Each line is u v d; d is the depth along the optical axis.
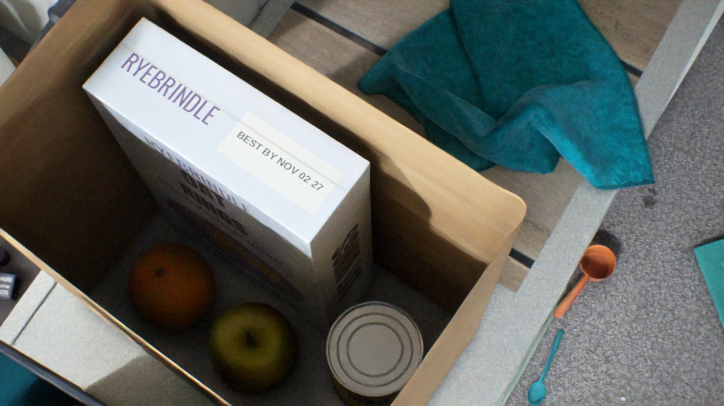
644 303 1.788
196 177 0.639
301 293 0.762
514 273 0.867
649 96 0.925
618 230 1.839
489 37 0.925
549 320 1.775
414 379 0.542
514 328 0.851
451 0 0.947
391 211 0.714
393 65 0.893
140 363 0.849
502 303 0.859
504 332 0.850
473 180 0.561
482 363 0.841
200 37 0.654
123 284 0.874
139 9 0.668
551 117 0.867
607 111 0.916
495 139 0.864
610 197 0.890
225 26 0.605
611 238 1.834
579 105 0.902
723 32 1.982
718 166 1.878
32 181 0.673
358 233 0.695
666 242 1.827
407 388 0.536
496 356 0.843
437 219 0.662
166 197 0.787
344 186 0.599
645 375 1.741
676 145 1.896
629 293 1.795
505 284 0.864
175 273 0.803
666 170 1.878
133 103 0.623
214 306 0.865
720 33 1.982
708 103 1.926
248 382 0.788
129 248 0.886
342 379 0.732
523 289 0.863
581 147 0.882
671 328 1.769
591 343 1.765
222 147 0.611
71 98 0.656
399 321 0.746
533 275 0.867
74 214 0.757
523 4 0.945
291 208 0.595
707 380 1.733
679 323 1.772
